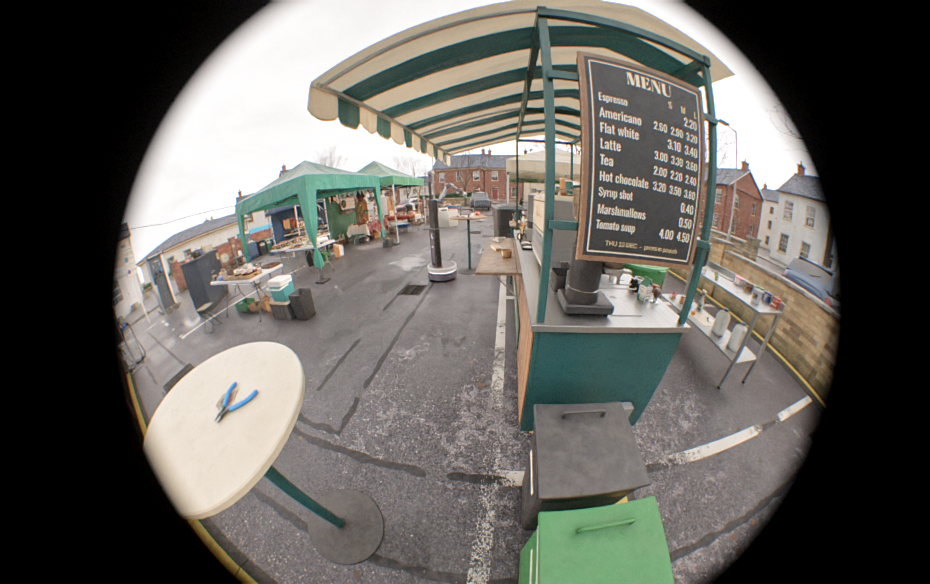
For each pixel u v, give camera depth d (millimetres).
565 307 963
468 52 667
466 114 1486
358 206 7176
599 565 299
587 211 696
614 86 480
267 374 493
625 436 655
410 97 987
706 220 647
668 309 999
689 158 530
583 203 687
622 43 516
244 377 464
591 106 534
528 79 867
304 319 2832
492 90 1123
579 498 526
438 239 3749
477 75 896
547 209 749
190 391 349
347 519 804
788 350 1288
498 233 4915
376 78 700
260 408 384
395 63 630
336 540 682
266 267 2845
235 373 470
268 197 3554
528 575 438
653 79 426
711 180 566
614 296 1157
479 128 1902
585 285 926
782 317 1458
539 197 1427
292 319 2834
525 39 609
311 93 562
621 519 401
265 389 442
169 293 3165
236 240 7880
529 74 883
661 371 985
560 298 1049
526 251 2032
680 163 549
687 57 344
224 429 297
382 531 799
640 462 550
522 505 932
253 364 521
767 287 1768
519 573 607
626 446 619
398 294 3556
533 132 2391
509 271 1536
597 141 586
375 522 836
